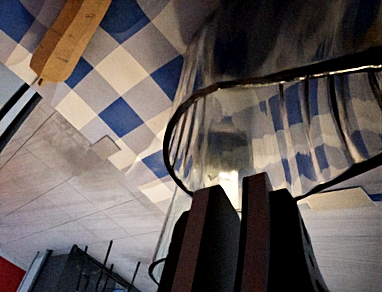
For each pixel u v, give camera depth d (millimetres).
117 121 216
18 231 2739
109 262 2545
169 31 138
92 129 234
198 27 130
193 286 53
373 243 1149
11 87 612
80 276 2237
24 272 3808
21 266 3788
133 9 134
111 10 139
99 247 2324
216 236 63
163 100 185
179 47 145
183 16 129
